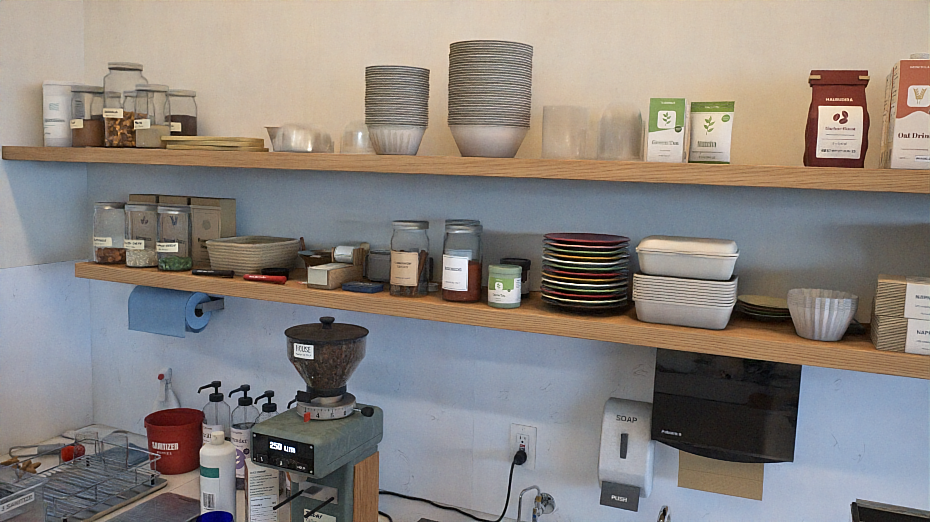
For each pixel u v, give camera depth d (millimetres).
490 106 1670
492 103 1670
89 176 2524
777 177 1407
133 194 2280
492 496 2028
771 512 1747
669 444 1721
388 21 2029
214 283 1965
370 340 2133
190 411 2344
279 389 2277
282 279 1897
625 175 1519
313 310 2200
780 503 1737
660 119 1509
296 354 1644
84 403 2573
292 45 2156
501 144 1702
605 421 1816
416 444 2106
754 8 1670
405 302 1746
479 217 1979
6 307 2290
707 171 1456
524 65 1699
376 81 1743
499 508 2023
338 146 2128
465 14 1940
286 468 1595
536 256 1927
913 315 1356
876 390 1635
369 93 1754
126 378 2528
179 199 2207
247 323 2301
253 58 2214
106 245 2142
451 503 2080
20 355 2343
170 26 2326
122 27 2404
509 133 1694
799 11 1635
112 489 2014
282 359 2261
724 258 1487
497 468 2014
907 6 1554
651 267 1549
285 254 2100
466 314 1688
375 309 1780
